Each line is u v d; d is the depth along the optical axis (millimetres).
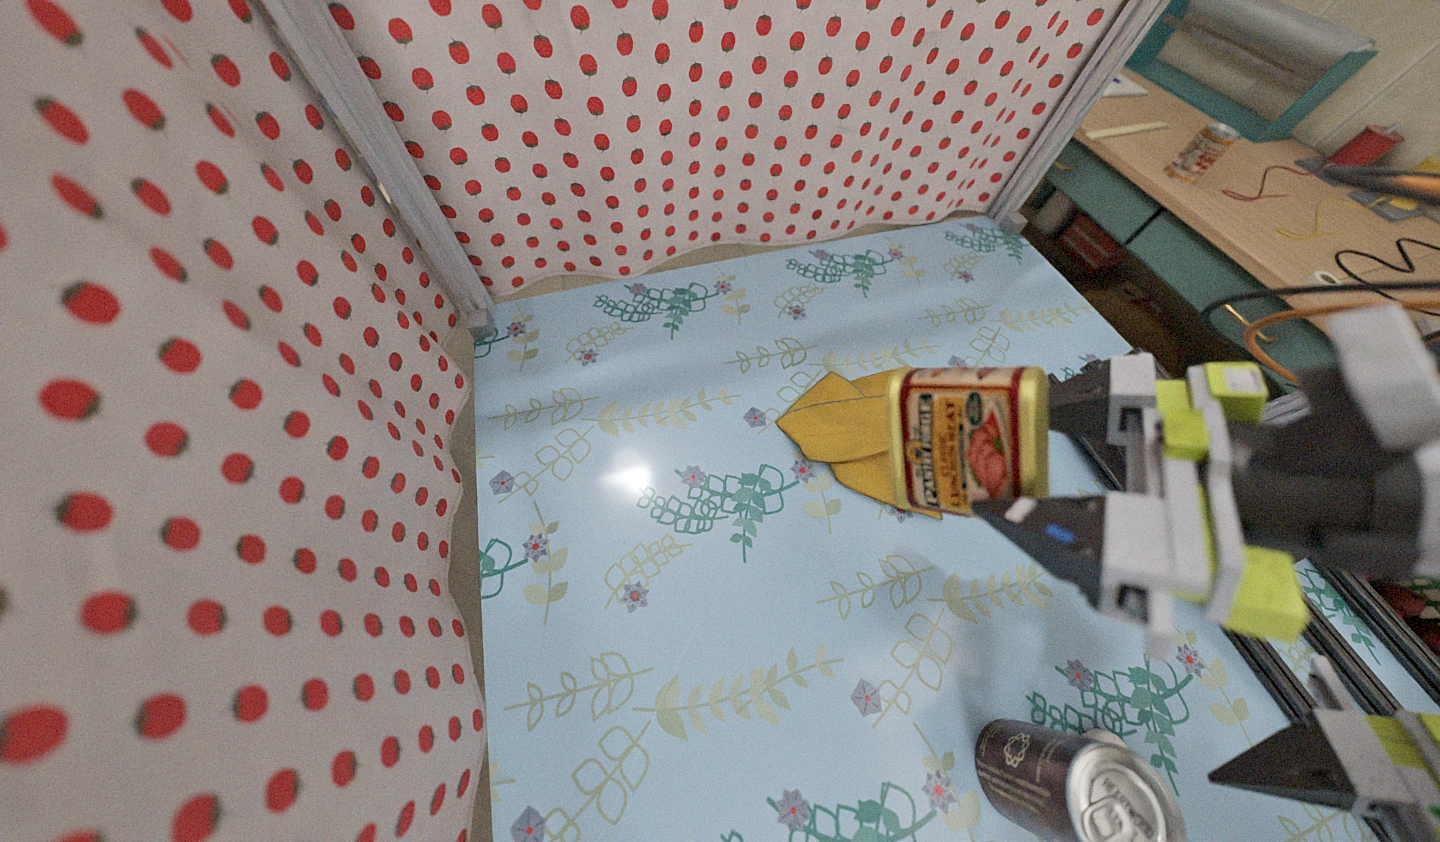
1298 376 149
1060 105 600
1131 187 1018
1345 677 387
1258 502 172
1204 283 924
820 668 391
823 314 622
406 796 253
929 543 455
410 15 348
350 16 333
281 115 319
